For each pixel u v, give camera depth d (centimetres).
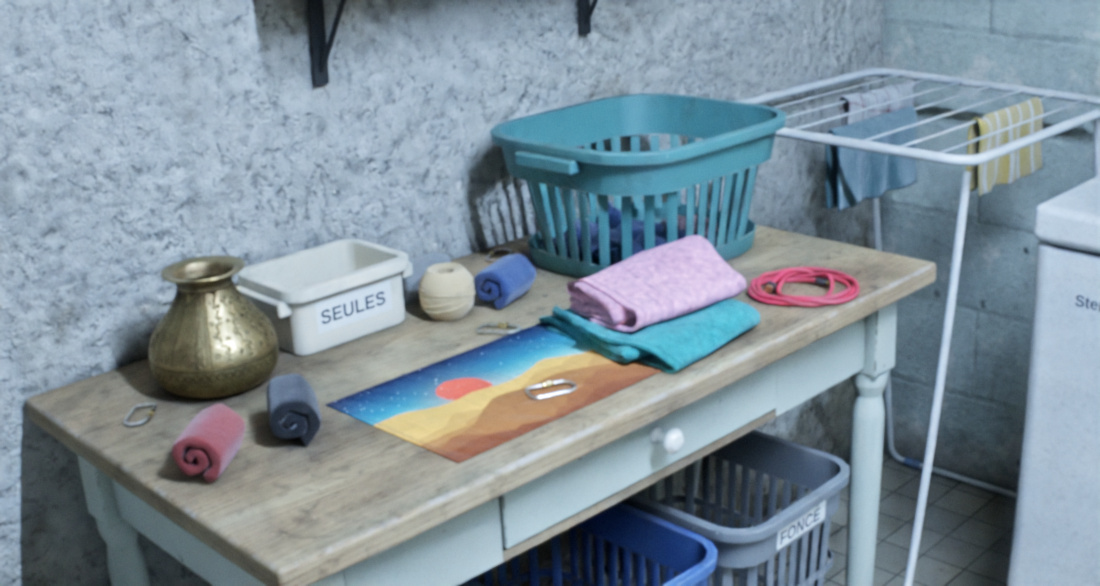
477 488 131.7
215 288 152.4
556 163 180.7
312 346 166.2
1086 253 190.6
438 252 188.0
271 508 127.2
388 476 133.2
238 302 154.6
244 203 175.3
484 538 142.7
